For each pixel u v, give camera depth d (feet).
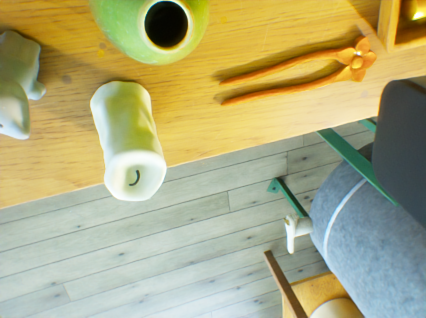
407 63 1.410
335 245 2.985
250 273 5.746
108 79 1.143
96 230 4.575
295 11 1.195
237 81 1.236
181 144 1.323
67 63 1.091
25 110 0.813
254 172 4.786
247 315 6.245
